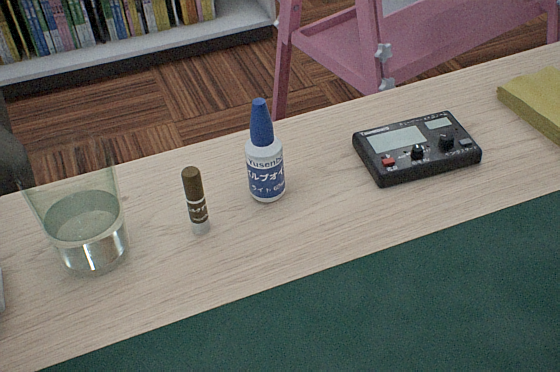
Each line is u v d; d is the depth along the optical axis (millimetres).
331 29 1658
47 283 567
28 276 573
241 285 556
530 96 705
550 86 716
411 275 552
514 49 2200
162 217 618
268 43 2291
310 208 619
